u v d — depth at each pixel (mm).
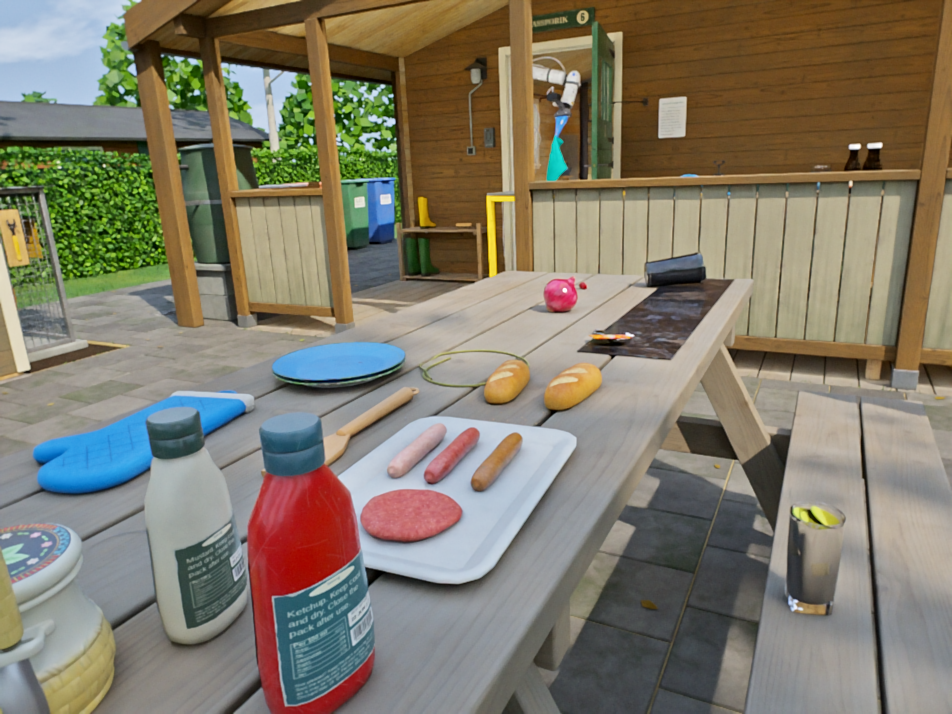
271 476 394
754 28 5039
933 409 2848
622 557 1894
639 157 5662
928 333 3022
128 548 632
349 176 12075
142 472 795
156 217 8799
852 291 3116
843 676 838
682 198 3350
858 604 969
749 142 5255
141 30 4374
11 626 376
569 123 10456
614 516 702
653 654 1521
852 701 800
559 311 1523
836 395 1790
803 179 3056
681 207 3363
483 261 6594
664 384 1017
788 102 5065
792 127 5096
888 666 851
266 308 4841
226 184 4666
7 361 3892
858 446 1480
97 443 829
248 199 4660
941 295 2962
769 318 3312
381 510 644
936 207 2858
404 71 6437
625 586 1765
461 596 539
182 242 4864
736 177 3181
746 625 1600
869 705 793
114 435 852
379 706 433
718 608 1662
